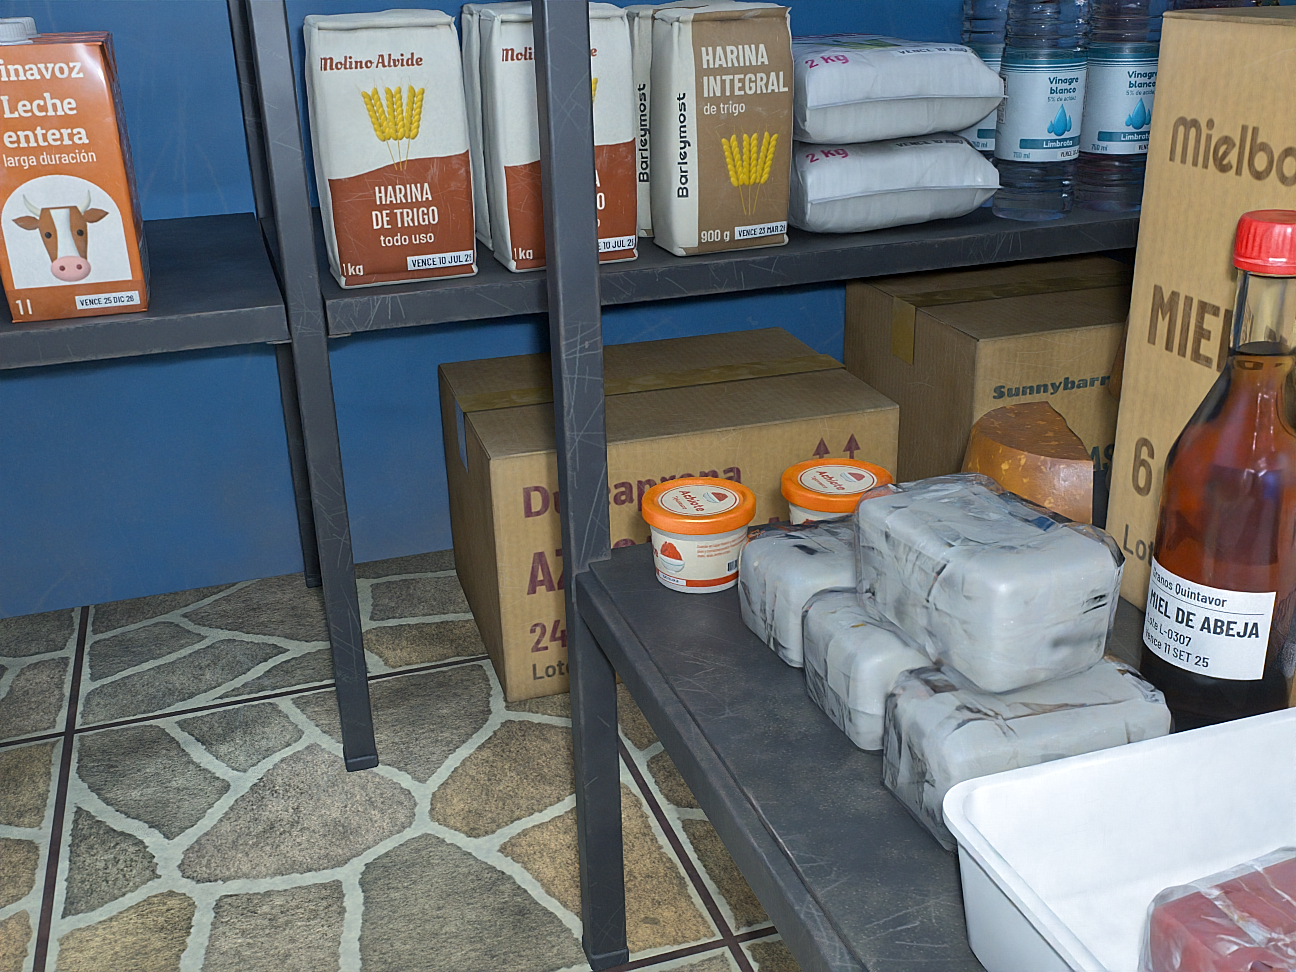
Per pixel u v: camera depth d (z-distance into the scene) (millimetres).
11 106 903
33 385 1344
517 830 1054
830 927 507
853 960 490
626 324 1516
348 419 1455
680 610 738
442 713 1216
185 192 1325
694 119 1052
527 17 991
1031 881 493
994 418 819
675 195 1071
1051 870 495
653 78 1074
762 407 1238
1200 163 630
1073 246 1174
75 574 1423
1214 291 632
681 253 1088
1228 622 558
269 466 1446
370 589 1454
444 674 1281
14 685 1286
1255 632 558
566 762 1138
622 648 713
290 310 985
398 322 1013
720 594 754
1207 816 512
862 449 1239
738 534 748
